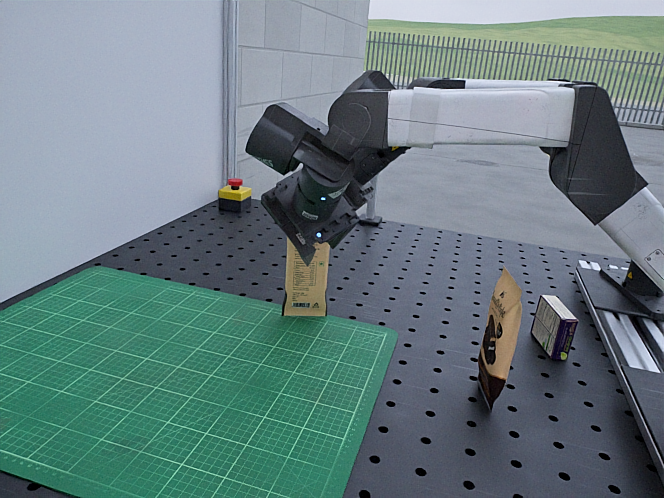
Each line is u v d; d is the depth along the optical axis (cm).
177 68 117.2
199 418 59.8
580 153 48.5
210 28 127.9
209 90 132.6
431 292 99.0
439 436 60.7
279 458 54.9
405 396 67.4
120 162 103.7
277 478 52.3
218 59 134.3
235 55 137.2
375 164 73.3
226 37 134.4
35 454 52.7
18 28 76.3
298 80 233.7
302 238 66.4
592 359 80.3
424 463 56.4
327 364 72.5
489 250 125.0
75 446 54.1
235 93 140.7
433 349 79.2
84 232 97.2
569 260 123.0
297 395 65.3
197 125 129.8
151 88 109.3
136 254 104.6
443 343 81.2
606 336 84.5
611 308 87.9
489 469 56.3
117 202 104.9
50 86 83.7
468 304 95.4
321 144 56.7
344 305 90.8
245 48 176.4
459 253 121.2
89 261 99.4
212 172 141.7
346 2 288.8
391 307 91.6
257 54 186.6
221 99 139.5
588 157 48.5
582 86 46.6
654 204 50.3
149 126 110.9
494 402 67.8
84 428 56.7
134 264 99.9
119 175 104.1
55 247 90.8
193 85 124.8
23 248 84.1
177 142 122.4
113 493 49.0
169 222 124.9
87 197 96.3
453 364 75.6
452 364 75.6
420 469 55.8
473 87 70.4
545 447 60.4
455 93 51.3
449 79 69.6
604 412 67.7
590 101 46.9
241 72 176.5
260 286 95.2
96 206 99.1
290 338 78.2
